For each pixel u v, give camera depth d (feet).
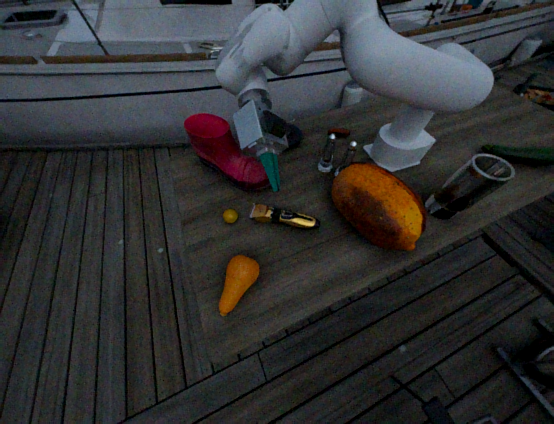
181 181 1.920
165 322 3.755
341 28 1.144
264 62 1.223
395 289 3.987
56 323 3.788
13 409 3.141
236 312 1.292
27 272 4.338
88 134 7.343
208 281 1.403
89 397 3.201
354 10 1.055
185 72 5.818
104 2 5.931
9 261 4.481
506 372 3.260
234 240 1.570
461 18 7.461
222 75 1.256
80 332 3.698
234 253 1.511
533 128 2.242
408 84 1.059
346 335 3.582
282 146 1.475
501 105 2.500
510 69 8.912
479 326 3.614
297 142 2.092
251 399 3.147
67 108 6.395
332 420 2.999
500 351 3.330
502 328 3.589
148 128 7.301
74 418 3.072
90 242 4.698
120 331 3.693
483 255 4.326
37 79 5.641
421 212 1.301
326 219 1.656
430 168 1.944
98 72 5.544
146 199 5.355
